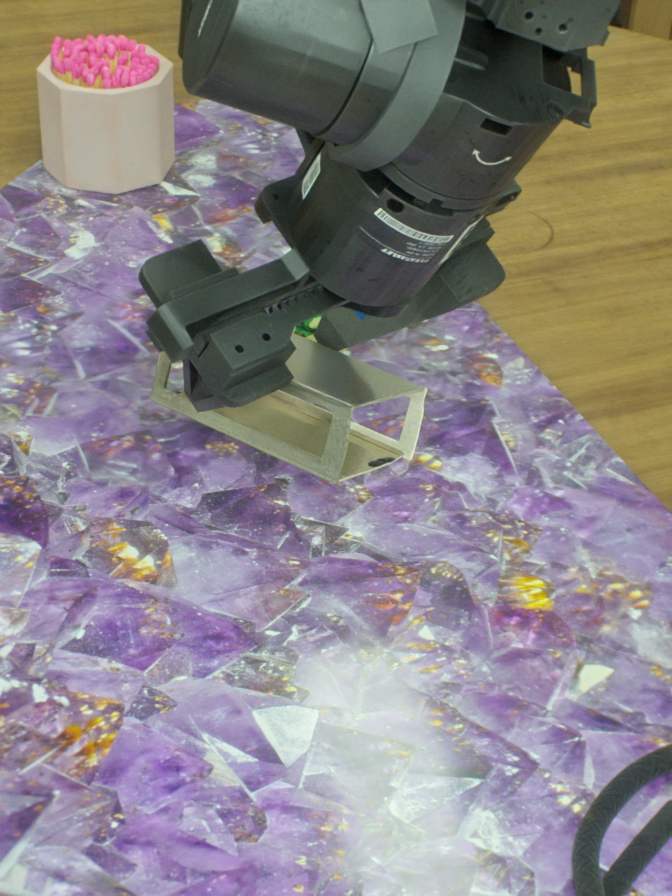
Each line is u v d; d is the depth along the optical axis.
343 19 0.482
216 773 0.719
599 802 0.700
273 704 0.754
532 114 0.507
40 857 0.679
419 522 0.865
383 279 0.572
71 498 0.869
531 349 1.012
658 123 1.278
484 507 0.877
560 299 1.061
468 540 0.854
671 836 0.695
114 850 0.684
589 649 0.792
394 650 0.786
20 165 1.168
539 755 0.736
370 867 0.682
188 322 0.554
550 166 1.210
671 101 1.311
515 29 0.481
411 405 0.673
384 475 0.896
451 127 0.507
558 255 1.107
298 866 0.681
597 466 0.910
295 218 0.579
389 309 0.594
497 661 0.783
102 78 1.113
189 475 0.889
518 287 1.071
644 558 0.849
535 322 1.038
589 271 1.092
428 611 0.809
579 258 1.105
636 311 1.054
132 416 0.930
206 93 0.498
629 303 1.062
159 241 1.090
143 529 0.851
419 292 0.648
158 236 1.095
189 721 0.744
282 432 0.668
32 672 0.765
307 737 0.739
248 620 0.799
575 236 1.128
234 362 0.562
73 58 1.121
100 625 0.792
